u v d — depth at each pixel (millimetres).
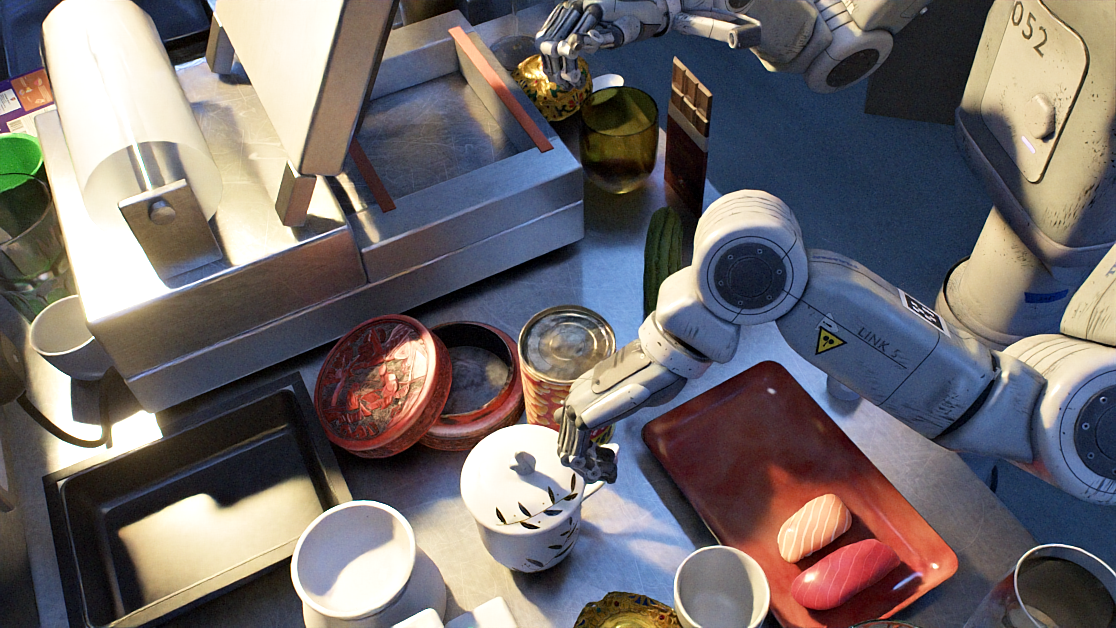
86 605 669
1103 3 571
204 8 1184
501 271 904
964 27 2067
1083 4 590
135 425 812
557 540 659
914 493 740
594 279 892
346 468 777
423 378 753
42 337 819
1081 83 627
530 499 634
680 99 872
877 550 686
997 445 492
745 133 2281
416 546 666
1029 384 489
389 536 651
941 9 2050
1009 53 697
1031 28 664
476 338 834
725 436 777
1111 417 480
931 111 2250
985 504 732
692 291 498
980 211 2087
